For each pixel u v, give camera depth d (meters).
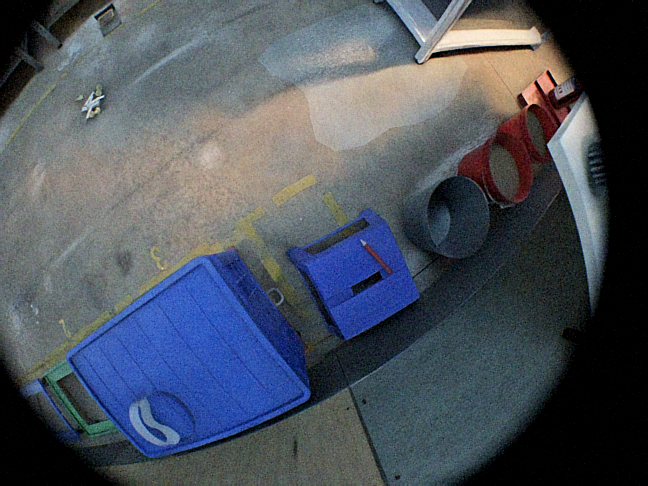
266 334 0.616
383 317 0.771
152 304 0.613
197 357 0.605
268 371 0.602
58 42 1.075
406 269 0.778
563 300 0.370
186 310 0.612
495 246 0.844
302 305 1.031
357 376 0.732
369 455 0.397
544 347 0.326
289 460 0.495
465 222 0.930
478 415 0.321
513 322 0.468
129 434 0.586
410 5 0.949
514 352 0.389
